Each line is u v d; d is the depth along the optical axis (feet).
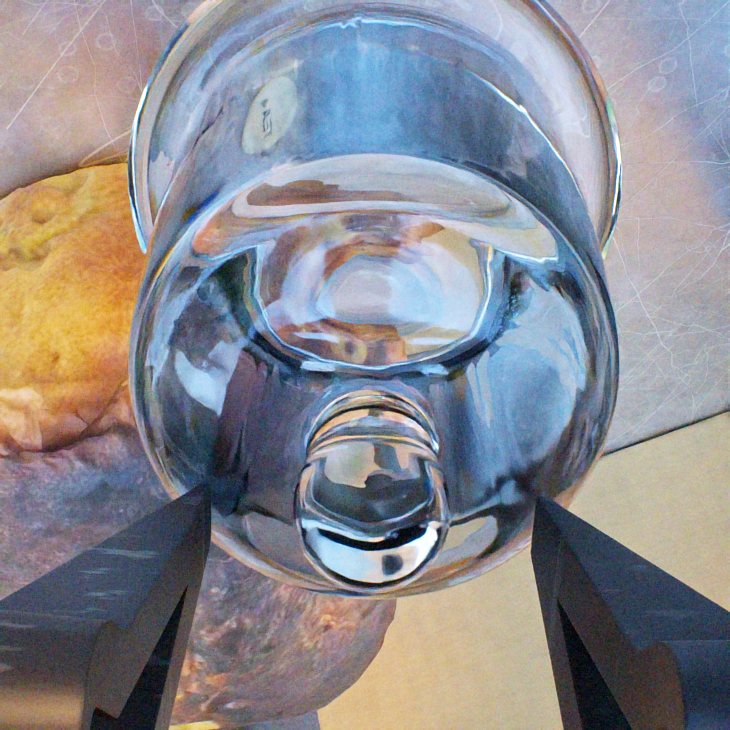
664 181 1.523
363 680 1.745
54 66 1.299
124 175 1.344
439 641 1.743
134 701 0.731
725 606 1.661
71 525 1.232
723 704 0.585
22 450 1.208
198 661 1.392
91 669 0.589
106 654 0.611
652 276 1.619
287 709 1.499
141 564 0.713
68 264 1.270
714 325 1.693
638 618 0.677
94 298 1.244
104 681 0.612
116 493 1.217
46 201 1.335
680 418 1.801
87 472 1.204
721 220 1.577
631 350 1.698
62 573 0.698
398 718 1.705
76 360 1.223
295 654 1.429
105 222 1.308
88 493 1.212
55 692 0.582
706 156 1.509
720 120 1.479
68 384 1.217
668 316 1.669
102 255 1.276
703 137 1.491
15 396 1.210
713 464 1.764
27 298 1.261
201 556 0.808
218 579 1.312
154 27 1.290
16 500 1.225
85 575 0.698
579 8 1.355
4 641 0.591
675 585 0.713
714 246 1.603
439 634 1.748
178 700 1.454
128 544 0.735
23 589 0.679
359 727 1.713
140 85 1.329
